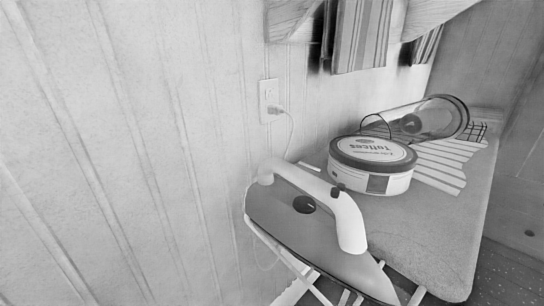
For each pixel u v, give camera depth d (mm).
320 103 650
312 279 1044
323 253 278
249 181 534
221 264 556
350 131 863
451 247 292
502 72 1219
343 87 718
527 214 1025
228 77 406
